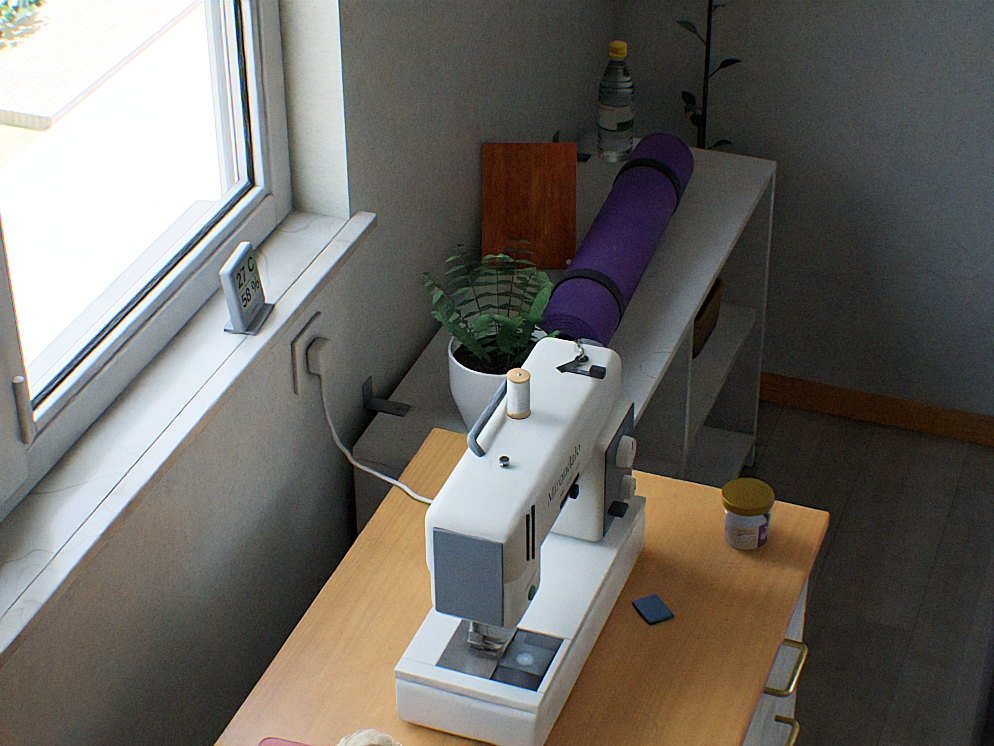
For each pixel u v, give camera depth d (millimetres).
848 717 3337
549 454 2202
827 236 3876
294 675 2348
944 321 3878
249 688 2738
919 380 3968
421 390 2984
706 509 2603
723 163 3571
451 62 3022
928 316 3885
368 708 2300
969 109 3629
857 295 3920
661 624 2416
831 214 3848
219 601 2590
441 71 2990
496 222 3244
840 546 3717
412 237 3007
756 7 3680
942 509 3806
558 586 2343
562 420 2253
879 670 3432
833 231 3865
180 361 2470
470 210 3233
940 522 3772
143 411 2381
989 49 3554
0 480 2142
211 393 2411
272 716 2291
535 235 3250
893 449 3970
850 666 3442
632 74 3848
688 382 3238
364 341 2902
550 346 2380
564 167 3225
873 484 3875
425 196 3026
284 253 2687
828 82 3705
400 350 3050
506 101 3300
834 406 4065
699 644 2384
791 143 3800
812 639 3502
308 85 2670
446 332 3116
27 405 2149
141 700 2425
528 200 3236
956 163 3695
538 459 2192
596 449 2328
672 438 3305
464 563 2125
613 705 2299
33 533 2188
